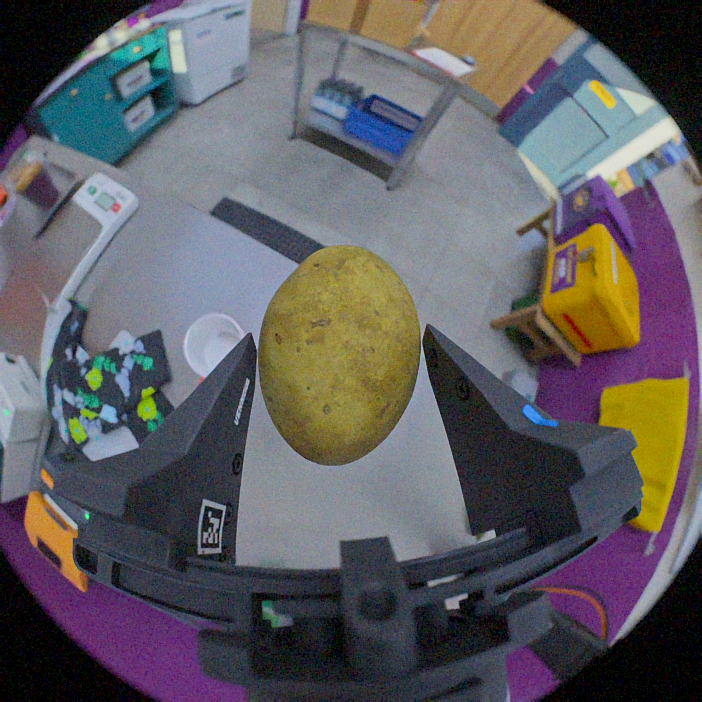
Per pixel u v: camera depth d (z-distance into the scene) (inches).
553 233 47.92
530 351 58.66
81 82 14.02
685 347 19.44
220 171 49.78
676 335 21.94
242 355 3.51
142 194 13.05
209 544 2.26
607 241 29.96
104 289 11.91
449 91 28.29
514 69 50.61
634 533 16.11
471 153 68.89
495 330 59.07
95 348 11.42
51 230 9.84
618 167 50.91
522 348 59.61
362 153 58.47
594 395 37.83
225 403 3.03
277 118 55.13
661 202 26.29
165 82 35.47
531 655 12.79
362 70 66.99
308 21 22.05
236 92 54.08
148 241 12.91
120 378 11.43
